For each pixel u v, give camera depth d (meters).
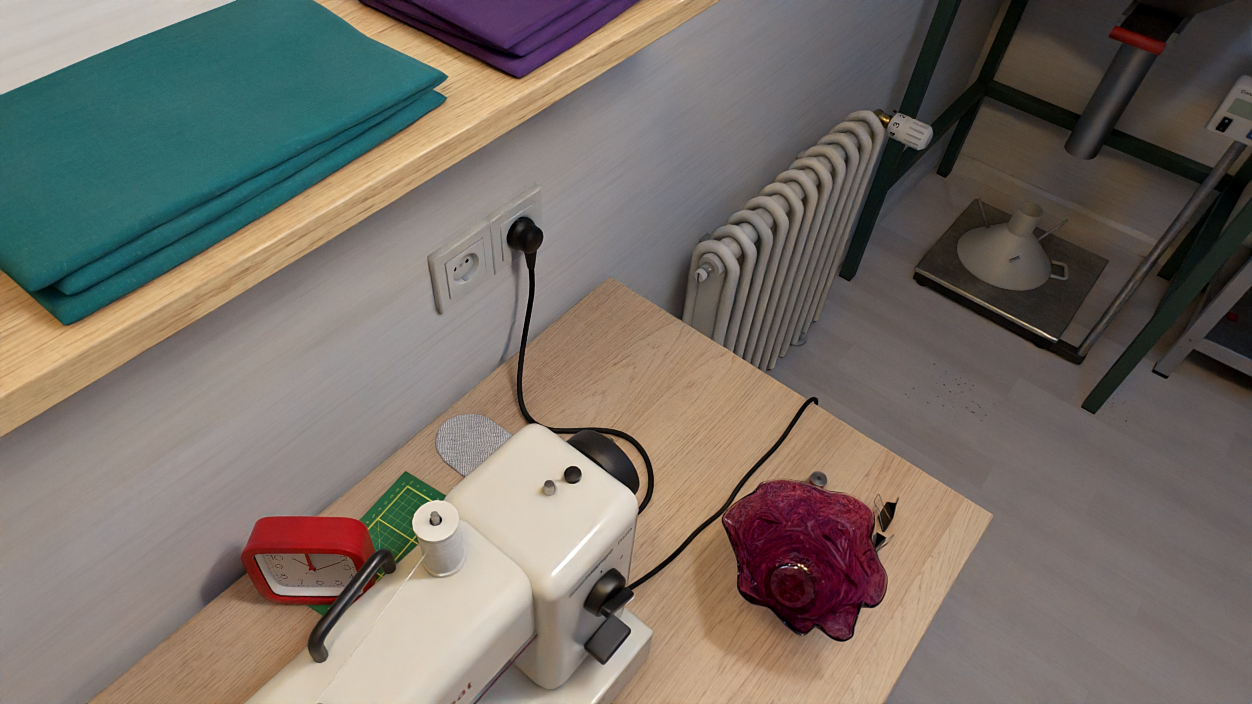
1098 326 2.049
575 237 1.114
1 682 0.732
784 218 1.408
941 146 2.656
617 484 0.652
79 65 0.491
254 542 0.798
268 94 0.486
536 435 0.674
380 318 0.877
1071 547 1.820
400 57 0.521
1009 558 1.794
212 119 0.467
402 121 0.511
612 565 0.670
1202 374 2.168
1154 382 2.141
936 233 2.473
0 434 0.383
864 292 2.295
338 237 0.767
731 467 1.019
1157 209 2.366
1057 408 2.068
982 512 0.998
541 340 1.134
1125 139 2.249
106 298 0.406
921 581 0.936
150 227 0.415
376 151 0.502
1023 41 2.334
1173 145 2.246
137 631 0.836
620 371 1.106
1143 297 2.342
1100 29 2.198
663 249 1.366
